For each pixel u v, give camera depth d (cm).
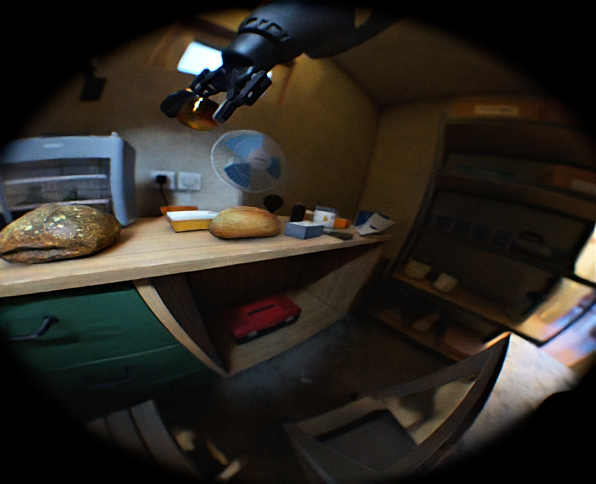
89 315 9.6
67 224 7.9
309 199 91.6
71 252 8.5
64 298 7.2
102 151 12.8
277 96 46.4
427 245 92.3
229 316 62.3
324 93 51.6
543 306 80.9
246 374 49.6
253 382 45.9
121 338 13.3
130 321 14.0
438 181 65.8
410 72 32.9
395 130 82.9
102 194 17.1
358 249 79.6
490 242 43.3
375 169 108.2
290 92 43.5
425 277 84.3
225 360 49.3
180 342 22.0
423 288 68.5
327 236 40.5
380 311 98.6
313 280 113.1
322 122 64.3
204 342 36.7
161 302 16.9
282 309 74.3
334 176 94.1
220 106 11.4
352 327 92.2
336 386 47.6
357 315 103.5
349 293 88.7
